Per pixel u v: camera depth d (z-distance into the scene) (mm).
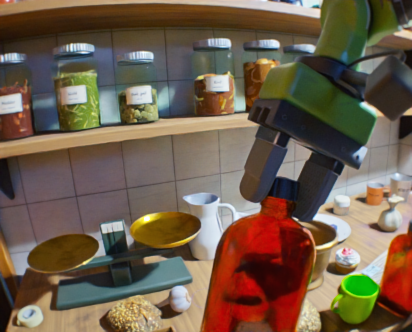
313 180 241
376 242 780
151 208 881
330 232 645
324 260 595
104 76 746
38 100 699
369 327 479
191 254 824
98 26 672
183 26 776
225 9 615
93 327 543
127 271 648
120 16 607
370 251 740
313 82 200
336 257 680
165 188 882
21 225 753
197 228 696
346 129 214
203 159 903
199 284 686
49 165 748
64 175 769
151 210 883
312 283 623
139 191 856
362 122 215
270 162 216
